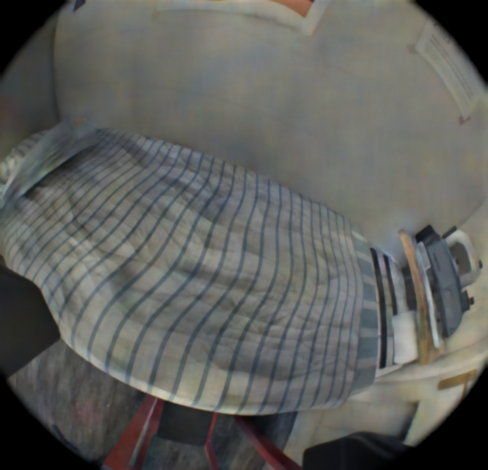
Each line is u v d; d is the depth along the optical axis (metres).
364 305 0.203
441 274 0.204
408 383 0.191
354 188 0.324
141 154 0.248
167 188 0.221
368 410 0.247
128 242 0.161
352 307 0.194
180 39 0.163
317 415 0.440
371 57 0.117
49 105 0.215
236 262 0.189
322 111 0.229
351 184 0.319
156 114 0.299
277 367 0.129
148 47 0.171
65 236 0.130
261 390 0.109
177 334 0.126
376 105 0.179
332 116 0.230
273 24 0.128
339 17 0.081
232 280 0.175
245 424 0.213
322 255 0.235
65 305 0.090
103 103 0.274
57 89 0.199
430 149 0.173
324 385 0.117
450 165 0.158
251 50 0.175
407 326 0.162
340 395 0.106
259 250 0.208
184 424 0.287
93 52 0.145
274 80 0.211
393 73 0.117
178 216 0.201
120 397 0.399
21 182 0.090
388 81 0.134
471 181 0.129
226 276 0.176
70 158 0.192
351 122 0.224
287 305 0.174
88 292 0.113
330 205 0.381
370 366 0.139
